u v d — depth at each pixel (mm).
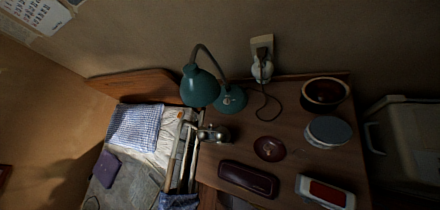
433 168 318
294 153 432
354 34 356
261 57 423
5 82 914
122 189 1015
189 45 549
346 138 328
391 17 305
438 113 338
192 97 330
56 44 836
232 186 485
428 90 453
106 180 1071
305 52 442
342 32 359
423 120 345
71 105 1211
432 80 417
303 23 364
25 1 556
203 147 592
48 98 1088
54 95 1117
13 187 942
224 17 405
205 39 500
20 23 724
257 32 422
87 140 1314
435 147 323
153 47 620
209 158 562
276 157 446
